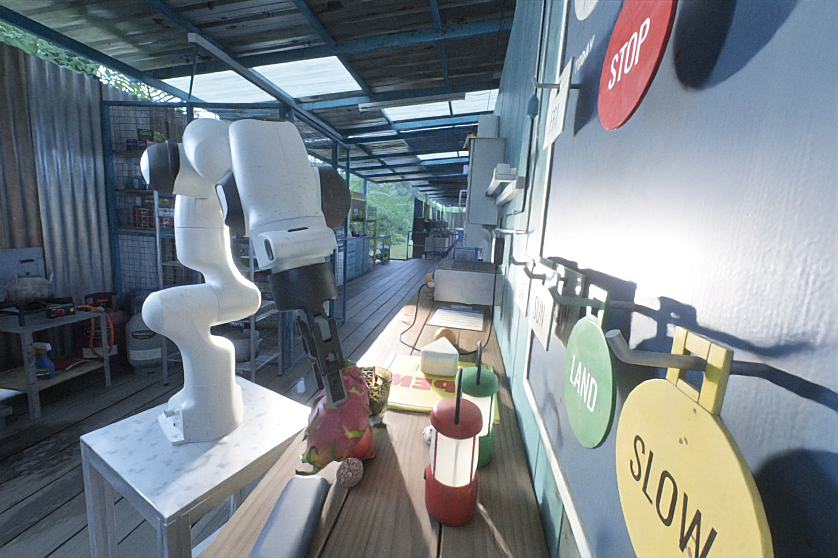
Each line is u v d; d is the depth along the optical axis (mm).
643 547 146
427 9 2384
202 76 3147
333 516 431
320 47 2649
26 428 1778
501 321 1097
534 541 414
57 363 2112
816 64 113
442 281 1127
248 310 861
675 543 127
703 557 113
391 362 901
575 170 372
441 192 14915
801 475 107
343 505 457
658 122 209
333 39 2685
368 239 7276
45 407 1964
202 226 755
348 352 3038
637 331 215
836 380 100
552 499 414
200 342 769
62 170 2279
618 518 220
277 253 314
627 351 128
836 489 97
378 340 1071
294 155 371
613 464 232
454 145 6445
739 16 149
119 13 2229
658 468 142
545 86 382
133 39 2521
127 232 2577
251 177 354
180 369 2524
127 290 2782
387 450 561
